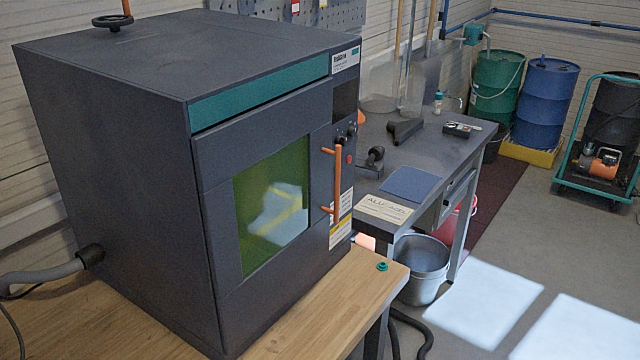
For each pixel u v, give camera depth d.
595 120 3.065
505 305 2.246
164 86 0.651
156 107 0.641
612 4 3.087
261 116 0.720
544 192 3.150
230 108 0.678
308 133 0.851
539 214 2.922
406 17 2.455
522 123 3.436
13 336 0.953
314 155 0.885
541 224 2.829
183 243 0.765
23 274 0.946
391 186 1.486
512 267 2.486
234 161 0.701
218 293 0.773
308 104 0.815
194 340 0.915
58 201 1.129
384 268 1.143
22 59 0.843
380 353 1.279
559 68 3.220
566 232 2.760
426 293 2.174
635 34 3.080
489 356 1.988
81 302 1.040
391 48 2.372
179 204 0.717
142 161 0.730
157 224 0.793
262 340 0.955
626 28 3.041
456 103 3.635
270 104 0.733
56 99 0.826
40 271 0.945
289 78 0.770
